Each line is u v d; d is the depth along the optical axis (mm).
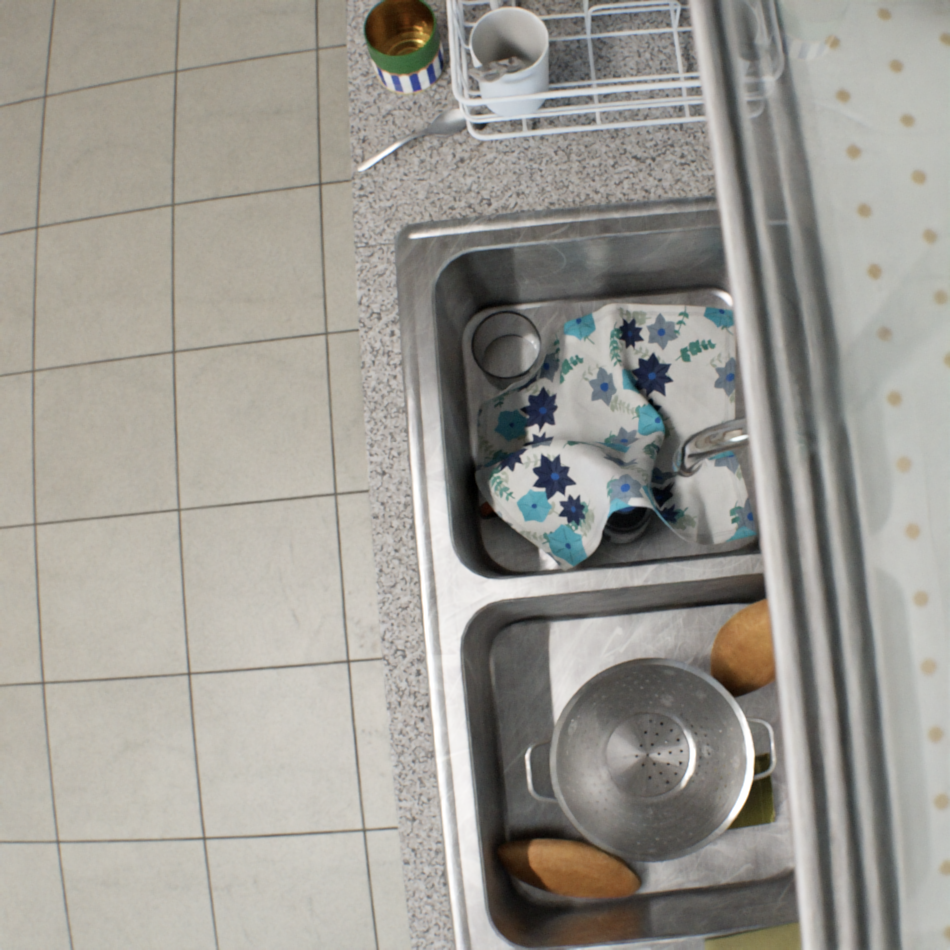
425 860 1221
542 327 1485
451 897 1212
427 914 1212
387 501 1280
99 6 2356
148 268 2260
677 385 1457
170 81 2324
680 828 1334
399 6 1304
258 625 2153
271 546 2176
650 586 1266
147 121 2310
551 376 1474
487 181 1336
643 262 1401
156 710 2128
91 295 2252
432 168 1338
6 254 2268
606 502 1264
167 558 2172
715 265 1428
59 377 2227
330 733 2123
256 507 2187
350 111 1350
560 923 1300
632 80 1355
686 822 1339
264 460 2200
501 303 1482
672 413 1452
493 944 1205
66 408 2217
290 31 2339
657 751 1386
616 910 1334
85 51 2339
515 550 1442
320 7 2348
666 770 1383
